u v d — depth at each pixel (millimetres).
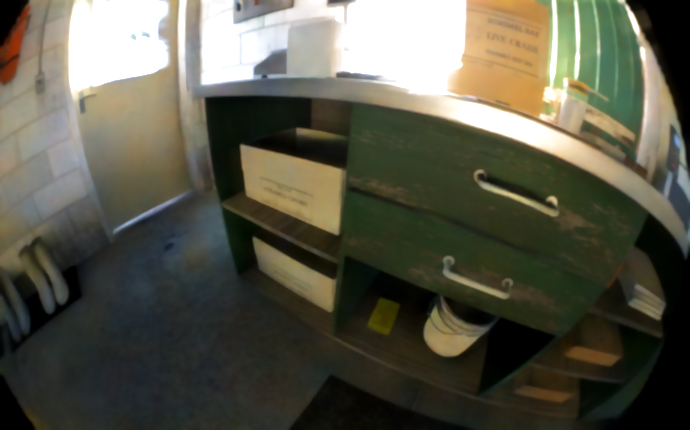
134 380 574
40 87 463
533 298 318
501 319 694
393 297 960
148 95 1288
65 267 908
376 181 421
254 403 629
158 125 1459
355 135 404
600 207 195
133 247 1248
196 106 1553
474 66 491
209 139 696
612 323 307
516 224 302
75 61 682
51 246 799
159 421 470
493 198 312
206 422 527
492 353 619
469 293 401
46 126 618
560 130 203
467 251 373
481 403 579
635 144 352
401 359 709
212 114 663
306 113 1063
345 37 759
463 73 518
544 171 245
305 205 706
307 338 893
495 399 507
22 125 445
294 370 764
